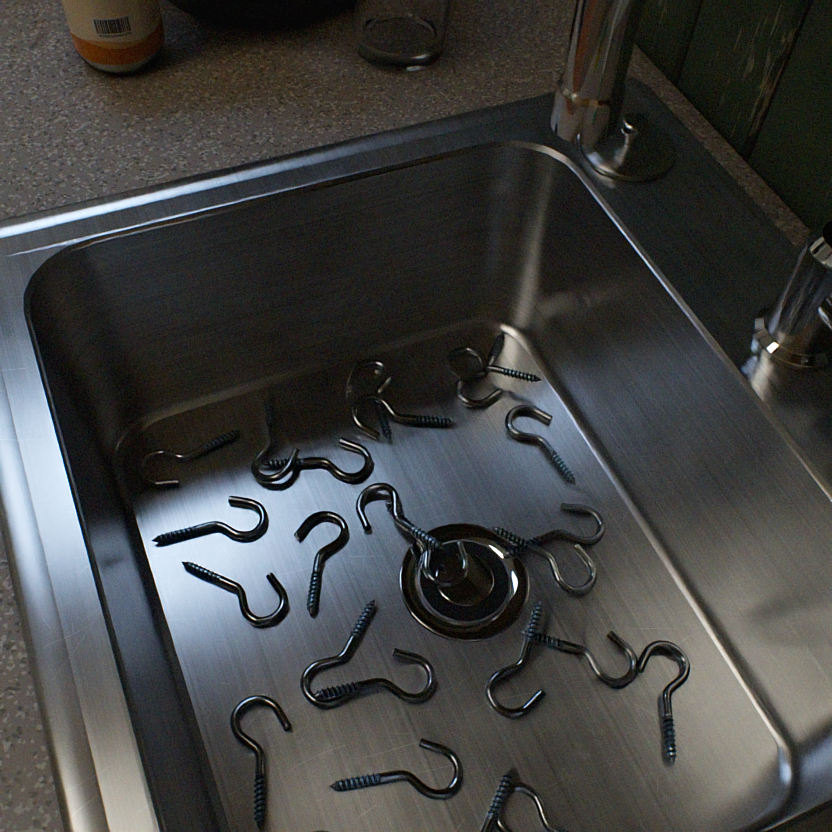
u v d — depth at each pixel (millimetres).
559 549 689
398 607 657
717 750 610
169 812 428
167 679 589
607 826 580
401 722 611
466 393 768
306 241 679
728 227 641
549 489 719
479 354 780
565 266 718
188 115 689
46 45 731
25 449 515
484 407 761
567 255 711
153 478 709
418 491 713
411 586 666
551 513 706
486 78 731
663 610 665
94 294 637
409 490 713
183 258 647
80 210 621
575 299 717
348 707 615
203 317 692
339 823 574
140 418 735
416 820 577
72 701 436
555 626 654
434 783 590
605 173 665
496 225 739
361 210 679
